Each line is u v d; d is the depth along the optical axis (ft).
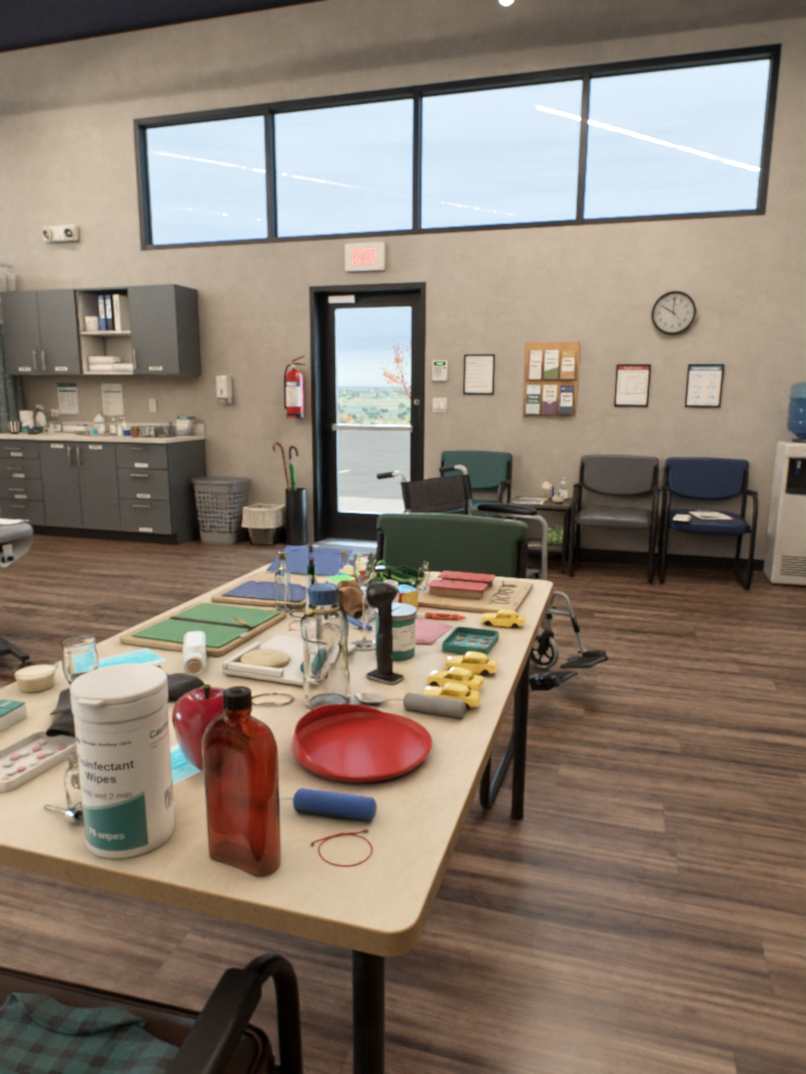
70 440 20.348
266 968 2.692
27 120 21.017
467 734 3.829
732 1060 4.641
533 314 18.006
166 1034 3.043
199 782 3.336
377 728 3.847
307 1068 4.570
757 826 7.191
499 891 6.225
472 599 6.205
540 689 9.474
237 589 6.419
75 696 2.678
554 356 17.970
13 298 20.998
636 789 7.859
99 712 2.647
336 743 3.678
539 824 7.206
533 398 18.290
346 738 3.733
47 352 21.014
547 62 16.842
